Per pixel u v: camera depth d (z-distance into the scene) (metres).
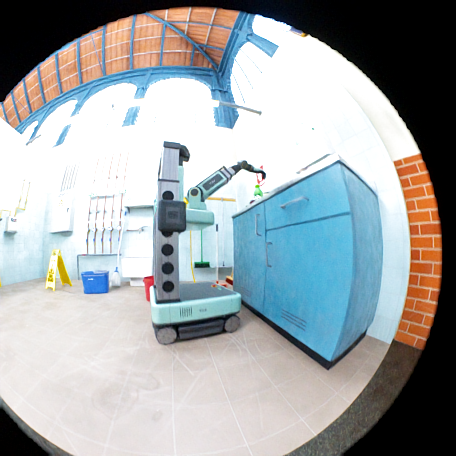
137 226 2.494
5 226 1.035
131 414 0.267
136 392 0.377
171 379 0.478
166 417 0.281
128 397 0.343
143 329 0.904
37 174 1.626
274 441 0.137
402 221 0.207
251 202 1.121
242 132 2.258
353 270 0.310
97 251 2.402
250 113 1.787
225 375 0.498
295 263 0.621
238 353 0.650
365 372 0.190
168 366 0.562
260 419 0.244
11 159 0.730
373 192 0.355
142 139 2.441
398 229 0.248
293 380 0.380
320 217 0.452
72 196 2.144
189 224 0.936
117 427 0.194
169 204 0.726
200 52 1.834
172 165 0.752
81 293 1.540
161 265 0.741
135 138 2.418
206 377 0.494
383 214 0.351
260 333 0.823
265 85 1.091
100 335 0.741
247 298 1.144
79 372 0.386
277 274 0.767
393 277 0.291
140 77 2.391
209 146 2.629
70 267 2.320
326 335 0.380
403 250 0.218
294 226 0.619
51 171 2.059
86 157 2.278
